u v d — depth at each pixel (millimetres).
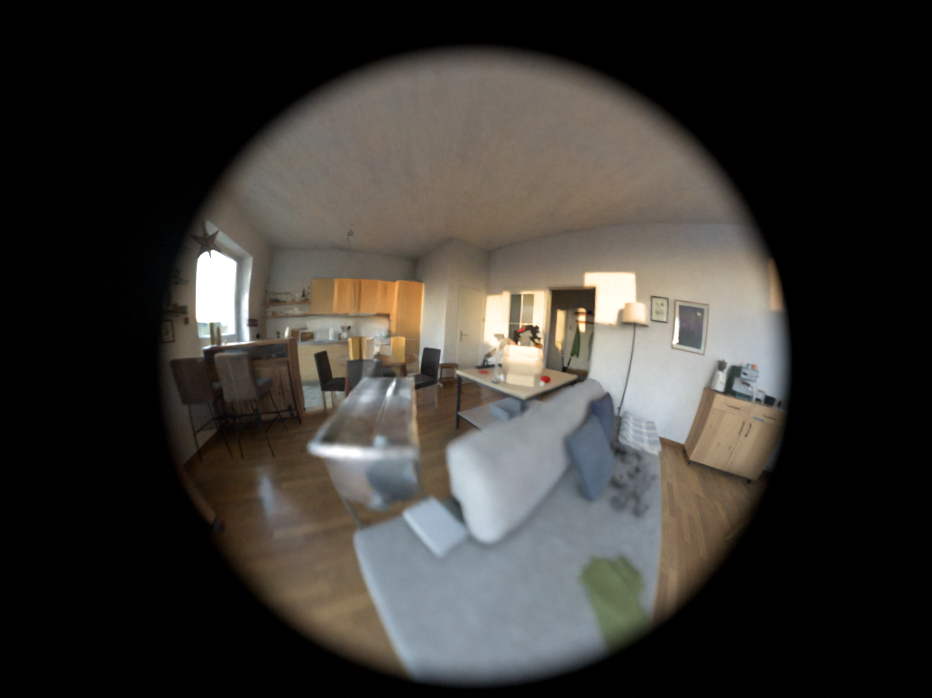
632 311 1490
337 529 613
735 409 562
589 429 822
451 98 399
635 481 653
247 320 1423
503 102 423
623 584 186
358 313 3399
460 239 3142
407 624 151
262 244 1377
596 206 1417
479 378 1714
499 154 986
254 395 797
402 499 662
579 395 1095
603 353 2202
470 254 3392
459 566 369
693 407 1148
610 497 604
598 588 212
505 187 1510
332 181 998
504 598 253
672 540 385
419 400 2863
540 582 292
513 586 292
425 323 4033
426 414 2414
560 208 1712
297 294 2404
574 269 2348
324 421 1749
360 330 3788
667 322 1391
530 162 1033
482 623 177
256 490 521
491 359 3995
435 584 292
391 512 880
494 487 470
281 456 950
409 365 4259
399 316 3785
